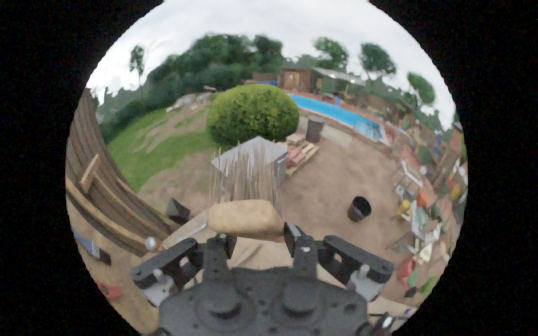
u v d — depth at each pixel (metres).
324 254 0.072
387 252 0.932
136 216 0.460
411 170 1.286
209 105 5.841
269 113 2.171
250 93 2.317
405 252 0.804
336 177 1.957
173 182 1.841
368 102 8.378
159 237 0.801
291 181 1.891
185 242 0.069
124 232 0.284
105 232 0.180
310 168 2.106
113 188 0.409
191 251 0.065
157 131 3.871
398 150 2.246
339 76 8.292
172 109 6.534
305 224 1.395
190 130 3.420
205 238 0.451
